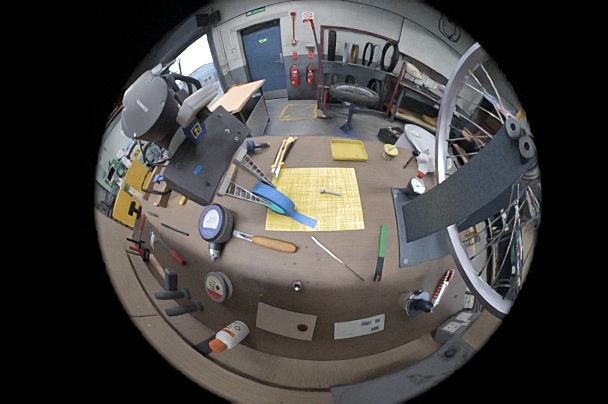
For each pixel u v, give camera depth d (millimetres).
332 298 206
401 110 1866
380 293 205
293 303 199
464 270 109
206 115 69
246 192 174
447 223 136
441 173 231
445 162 221
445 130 194
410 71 1058
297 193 311
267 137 415
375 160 369
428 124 1889
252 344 130
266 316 176
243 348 119
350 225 277
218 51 783
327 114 1992
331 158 366
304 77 1824
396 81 1373
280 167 339
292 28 765
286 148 361
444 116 176
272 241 239
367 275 227
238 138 143
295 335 157
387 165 363
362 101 1026
